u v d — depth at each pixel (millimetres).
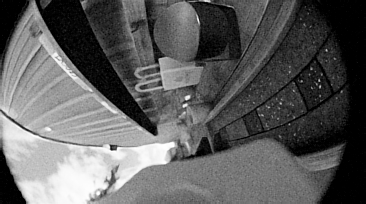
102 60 369
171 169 53
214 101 440
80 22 179
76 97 659
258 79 116
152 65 499
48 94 449
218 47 178
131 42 454
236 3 143
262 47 78
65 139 1644
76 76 241
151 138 3417
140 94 949
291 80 62
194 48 164
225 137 250
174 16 134
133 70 663
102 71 365
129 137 2547
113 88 462
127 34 421
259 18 112
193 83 571
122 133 2007
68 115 840
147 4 309
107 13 280
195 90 664
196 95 653
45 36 66
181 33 144
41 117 565
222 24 139
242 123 173
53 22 67
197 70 475
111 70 462
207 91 488
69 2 86
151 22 403
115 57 519
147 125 1128
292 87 62
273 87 92
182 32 142
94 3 195
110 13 285
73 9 119
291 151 60
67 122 965
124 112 552
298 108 56
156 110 1385
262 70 104
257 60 93
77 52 197
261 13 100
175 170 50
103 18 290
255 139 138
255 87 126
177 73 462
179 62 453
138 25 303
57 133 1196
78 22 168
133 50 523
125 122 1497
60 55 137
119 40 434
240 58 218
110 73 447
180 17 129
